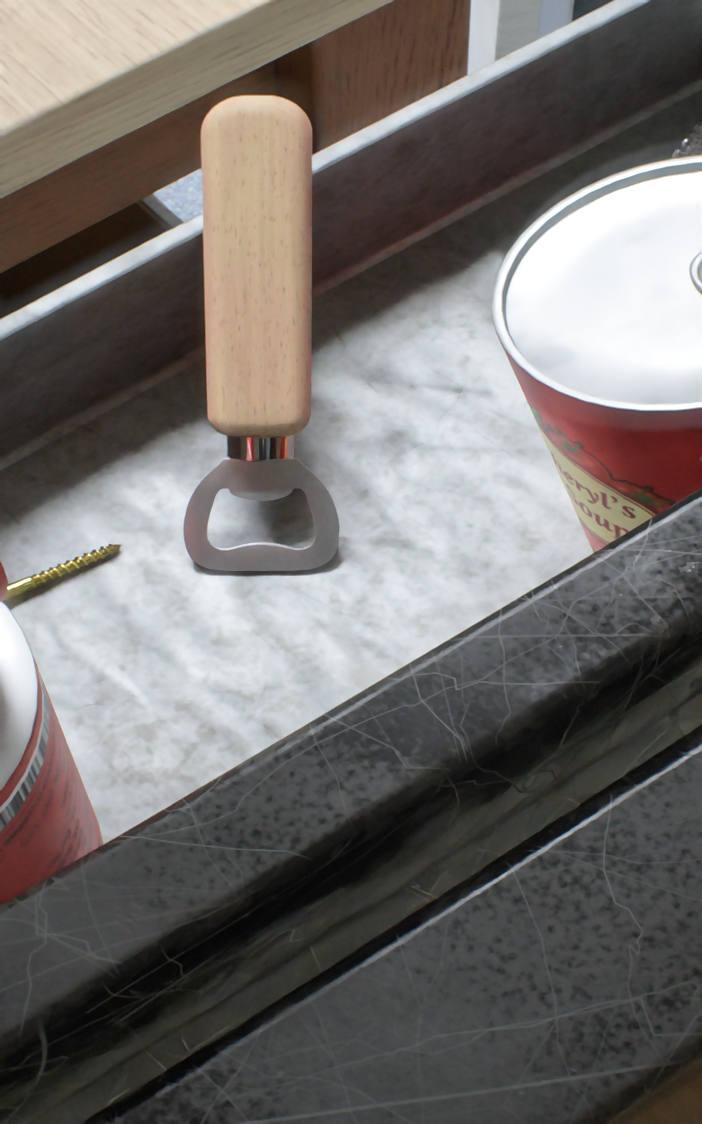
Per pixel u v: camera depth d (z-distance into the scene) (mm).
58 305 589
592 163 685
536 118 659
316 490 608
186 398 643
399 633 605
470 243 670
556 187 680
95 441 636
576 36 635
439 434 636
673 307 520
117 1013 375
